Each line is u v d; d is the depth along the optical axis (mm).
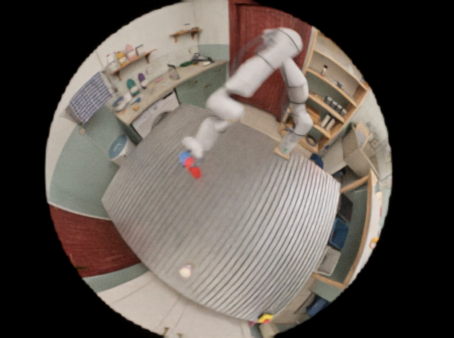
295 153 739
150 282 438
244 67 219
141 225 578
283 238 518
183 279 447
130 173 727
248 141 776
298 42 116
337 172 1183
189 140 387
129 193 665
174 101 1151
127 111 833
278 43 136
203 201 644
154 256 501
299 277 388
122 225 572
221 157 735
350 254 473
